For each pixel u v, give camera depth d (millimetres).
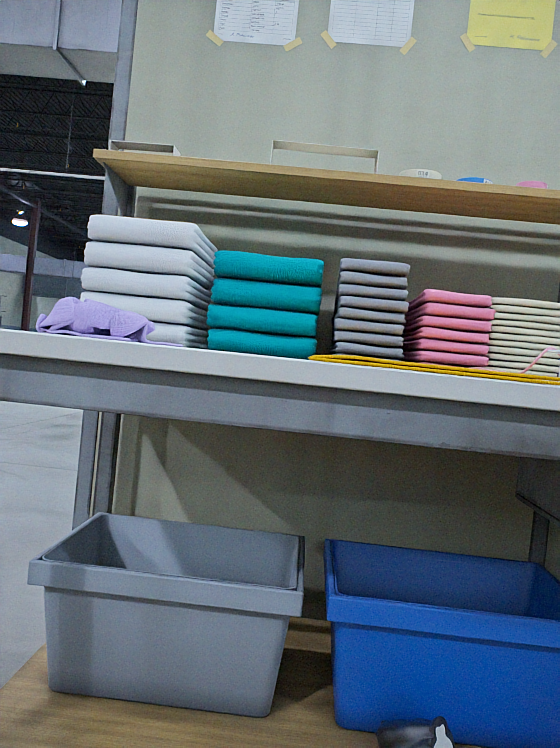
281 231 1781
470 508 1771
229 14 1774
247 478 1800
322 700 1318
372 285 1352
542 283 1749
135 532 1572
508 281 1754
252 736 1168
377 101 1761
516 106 1743
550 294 1749
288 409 959
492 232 1753
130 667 1229
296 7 1765
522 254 1750
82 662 1233
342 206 1771
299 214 1777
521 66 1740
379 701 1207
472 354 1368
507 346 1496
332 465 1787
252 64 1775
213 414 964
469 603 1529
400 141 1760
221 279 1380
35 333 947
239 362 931
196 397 965
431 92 1753
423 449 1774
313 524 1794
